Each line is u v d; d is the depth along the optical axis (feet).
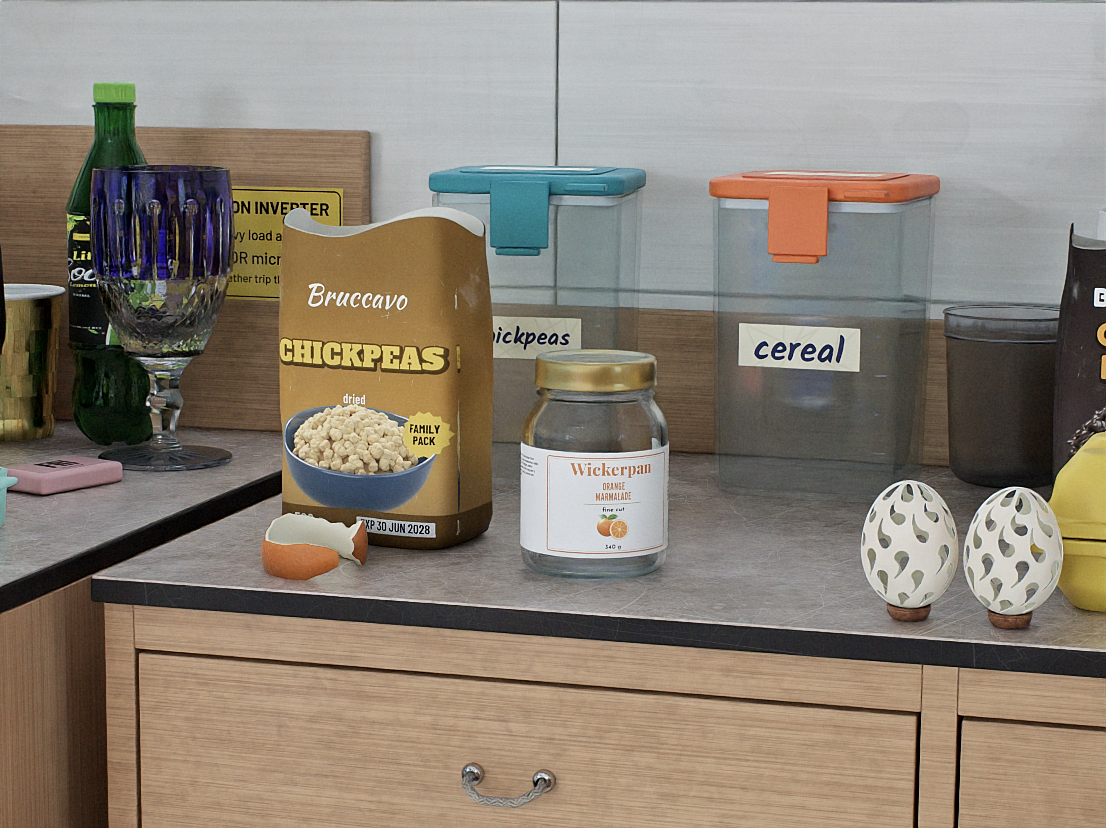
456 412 4.153
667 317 5.186
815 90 5.088
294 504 4.255
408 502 4.161
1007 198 5.010
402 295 4.118
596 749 3.806
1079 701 3.588
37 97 5.580
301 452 4.233
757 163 5.143
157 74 5.491
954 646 3.582
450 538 4.178
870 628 3.641
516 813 3.857
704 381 5.183
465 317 4.161
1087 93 4.938
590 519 3.929
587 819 3.825
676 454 5.195
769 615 3.720
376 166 5.376
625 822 3.809
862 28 5.045
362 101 5.365
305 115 5.406
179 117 5.490
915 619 3.677
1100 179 4.953
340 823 3.944
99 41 5.519
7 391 5.259
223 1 5.425
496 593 3.855
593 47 5.206
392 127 5.354
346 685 3.908
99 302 5.160
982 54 4.985
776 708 3.717
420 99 5.328
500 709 3.841
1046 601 3.830
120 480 4.810
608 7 5.186
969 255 5.046
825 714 3.697
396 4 5.314
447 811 3.889
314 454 4.220
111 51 5.514
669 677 3.757
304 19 5.377
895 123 5.052
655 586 3.915
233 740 3.977
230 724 3.974
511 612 3.765
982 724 3.633
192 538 4.266
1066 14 4.928
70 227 5.183
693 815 3.776
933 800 3.668
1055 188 4.980
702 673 3.742
